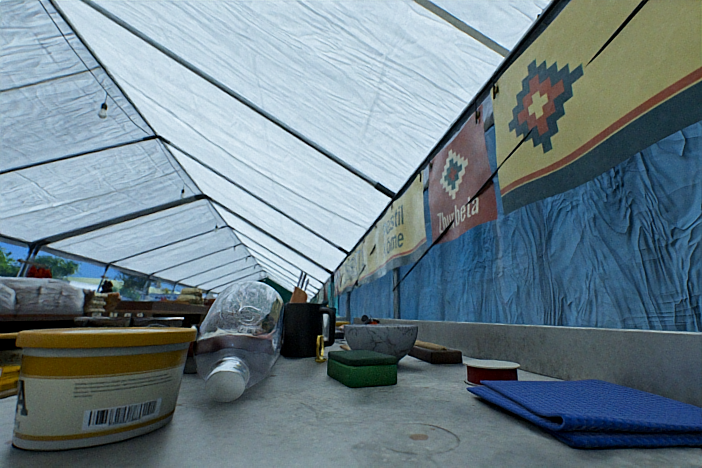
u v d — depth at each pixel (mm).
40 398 198
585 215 767
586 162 641
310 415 270
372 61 1213
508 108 890
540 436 228
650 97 519
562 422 229
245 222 5805
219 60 1781
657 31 518
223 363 307
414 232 1620
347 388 372
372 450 201
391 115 1430
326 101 1578
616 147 573
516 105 850
